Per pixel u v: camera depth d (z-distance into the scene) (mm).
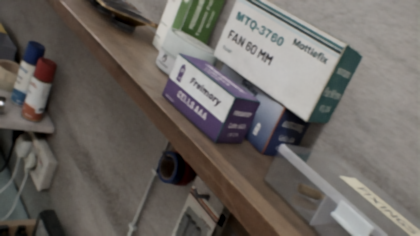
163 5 787
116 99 873
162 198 735
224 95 402
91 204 905
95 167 907
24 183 1175
